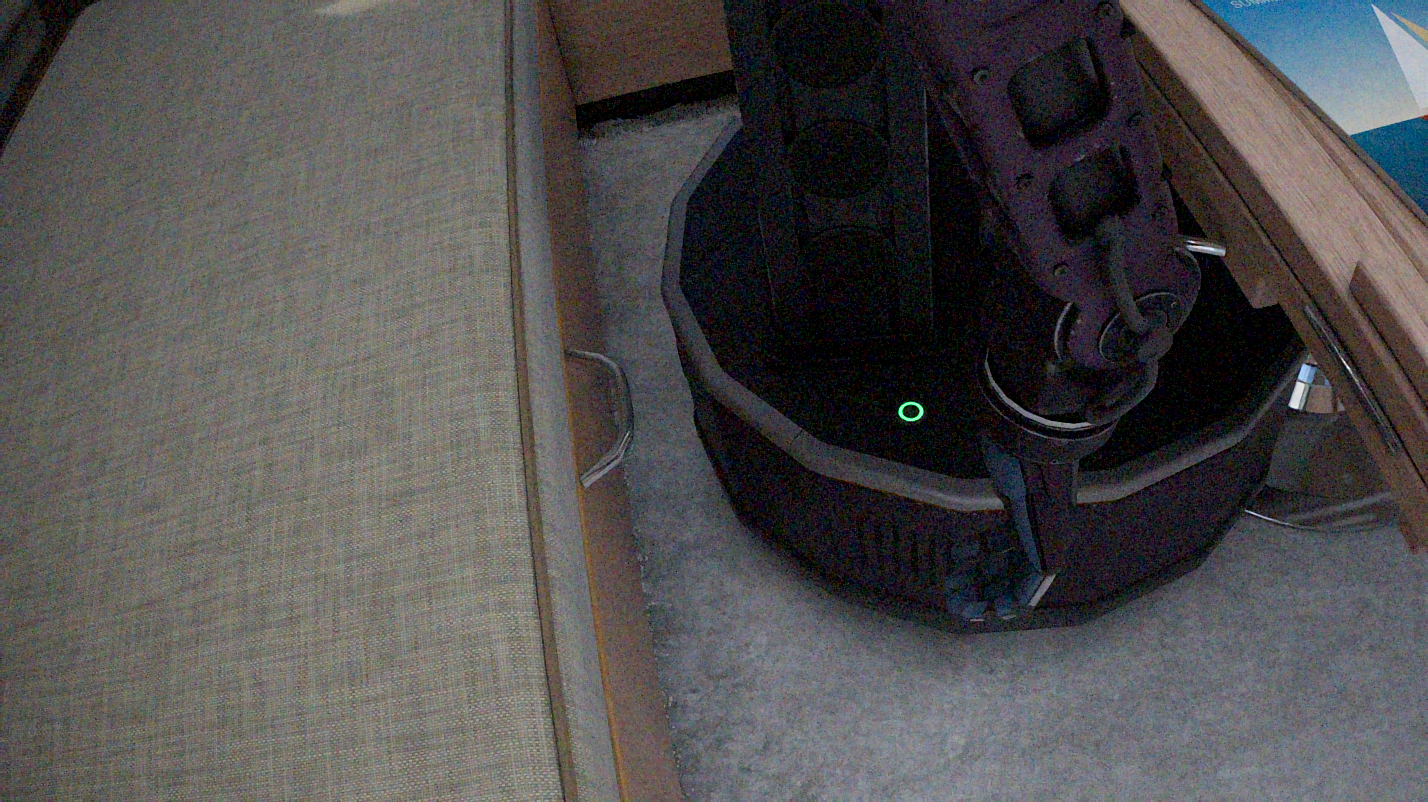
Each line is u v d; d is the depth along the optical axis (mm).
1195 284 405
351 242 619
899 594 848
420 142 673
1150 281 389
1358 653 873
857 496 761
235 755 421
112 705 438
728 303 834
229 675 445
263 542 489
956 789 843
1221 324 783
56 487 527
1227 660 885
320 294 593
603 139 1371
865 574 843
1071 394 430
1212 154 514
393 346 562
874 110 634
